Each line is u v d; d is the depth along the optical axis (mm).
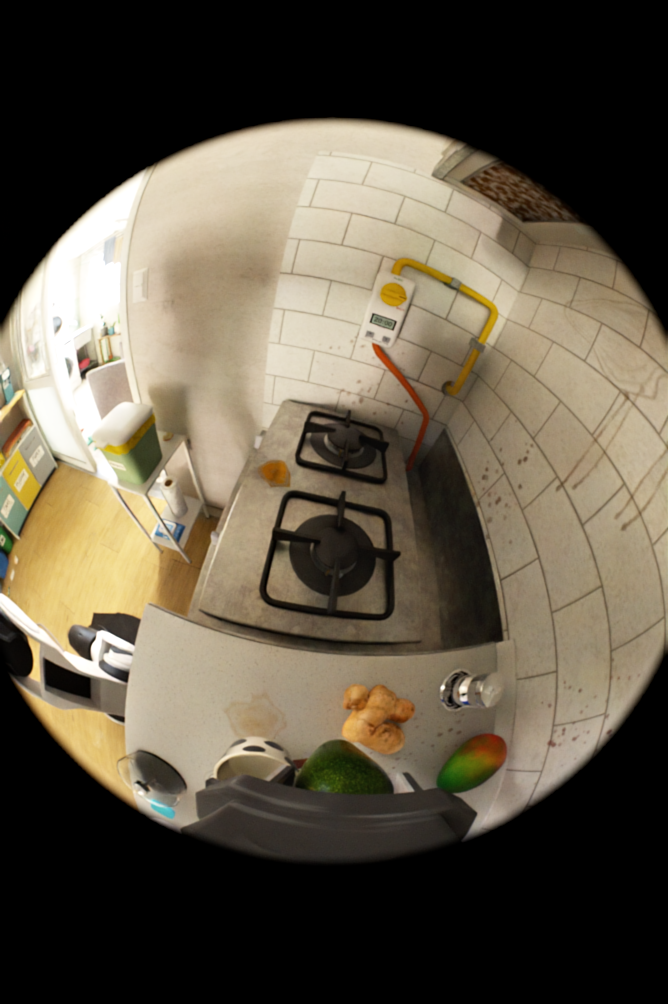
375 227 272
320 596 339
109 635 472
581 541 194
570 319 175
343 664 251
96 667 215
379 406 663
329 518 431
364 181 158
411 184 143
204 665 205
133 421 488
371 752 167
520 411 363
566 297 159
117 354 1977
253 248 325
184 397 677
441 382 571
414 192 164
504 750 102
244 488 429
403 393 619
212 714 165
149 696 146
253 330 511
